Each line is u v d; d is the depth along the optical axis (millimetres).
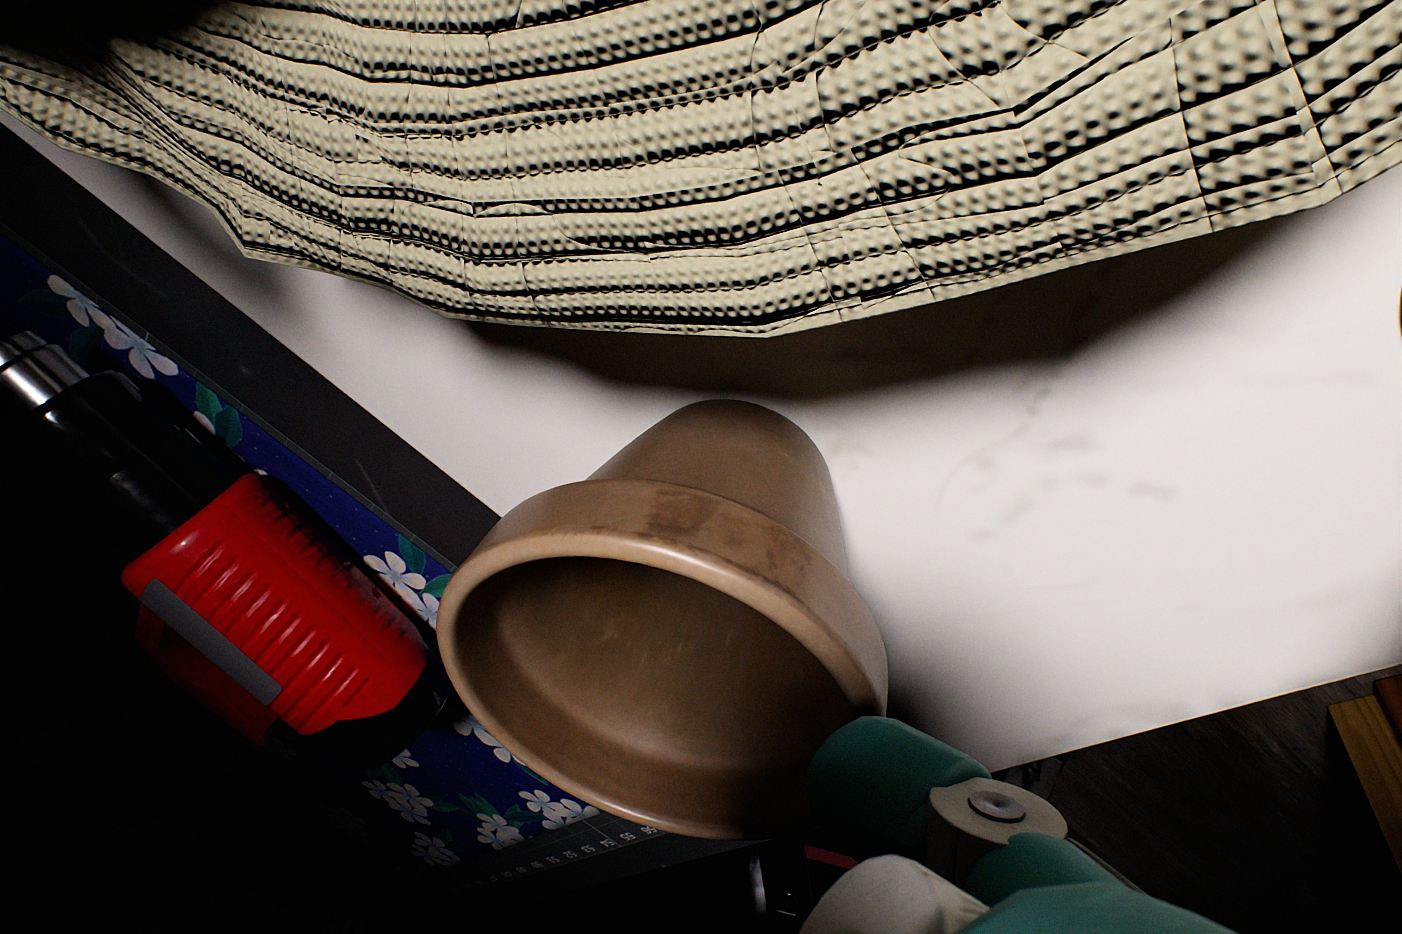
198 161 142
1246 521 216
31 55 137
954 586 263
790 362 228
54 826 1003
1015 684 283
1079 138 92
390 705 379
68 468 322
